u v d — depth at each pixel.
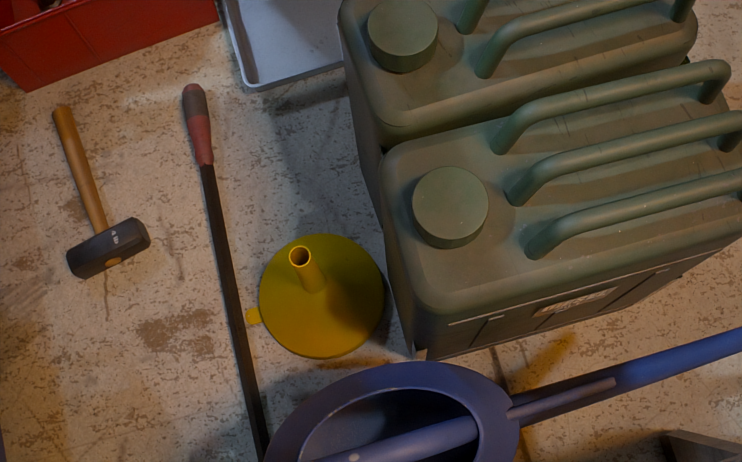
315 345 0.935
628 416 0.938
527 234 0.588
